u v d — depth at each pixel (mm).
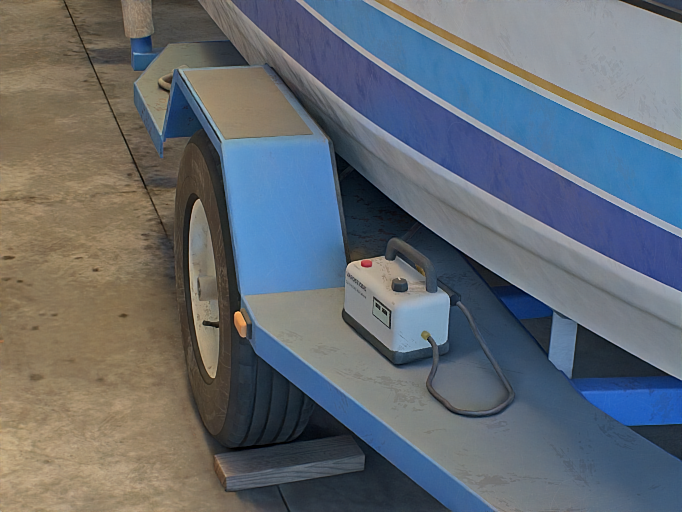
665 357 2056
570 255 2067
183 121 3383
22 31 6056
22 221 4279
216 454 3176
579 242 2012
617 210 1903
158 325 3715
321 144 2804
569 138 1939
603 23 1744
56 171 4647
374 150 2682
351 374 2430
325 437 3256
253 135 2809
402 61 2350
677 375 2059
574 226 2010
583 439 2269
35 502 2985
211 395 3073
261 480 3061
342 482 3095
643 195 1838
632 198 1862
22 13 6305
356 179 3229
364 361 2473
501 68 2039
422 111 2333
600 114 1847
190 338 3302
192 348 3287
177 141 4934
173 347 3611
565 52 1858
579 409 2353
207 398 3121
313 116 3101
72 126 5032
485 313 2653
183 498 3019
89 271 3988
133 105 5255
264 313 2621
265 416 2966
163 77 3768
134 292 3881
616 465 2205
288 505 3010
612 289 2029
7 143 4859
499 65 2041
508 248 2314
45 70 5590
